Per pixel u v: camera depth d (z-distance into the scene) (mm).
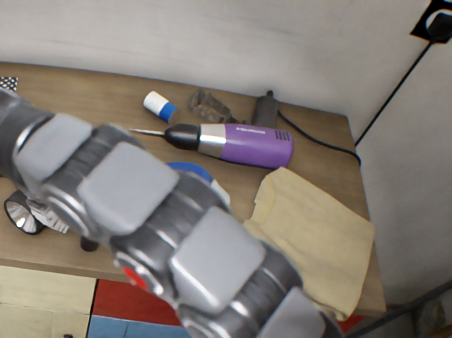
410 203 1131
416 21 713
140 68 927
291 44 814
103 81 928
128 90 920
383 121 924
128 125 879
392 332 1596
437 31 697
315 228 790
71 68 942
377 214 1195
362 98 885
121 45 884
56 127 307
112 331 971
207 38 838
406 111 887
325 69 846
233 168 847
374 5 708
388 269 1416
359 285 738
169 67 913
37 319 967
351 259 769
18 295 879
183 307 280
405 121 910
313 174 853
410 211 1158
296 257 760
